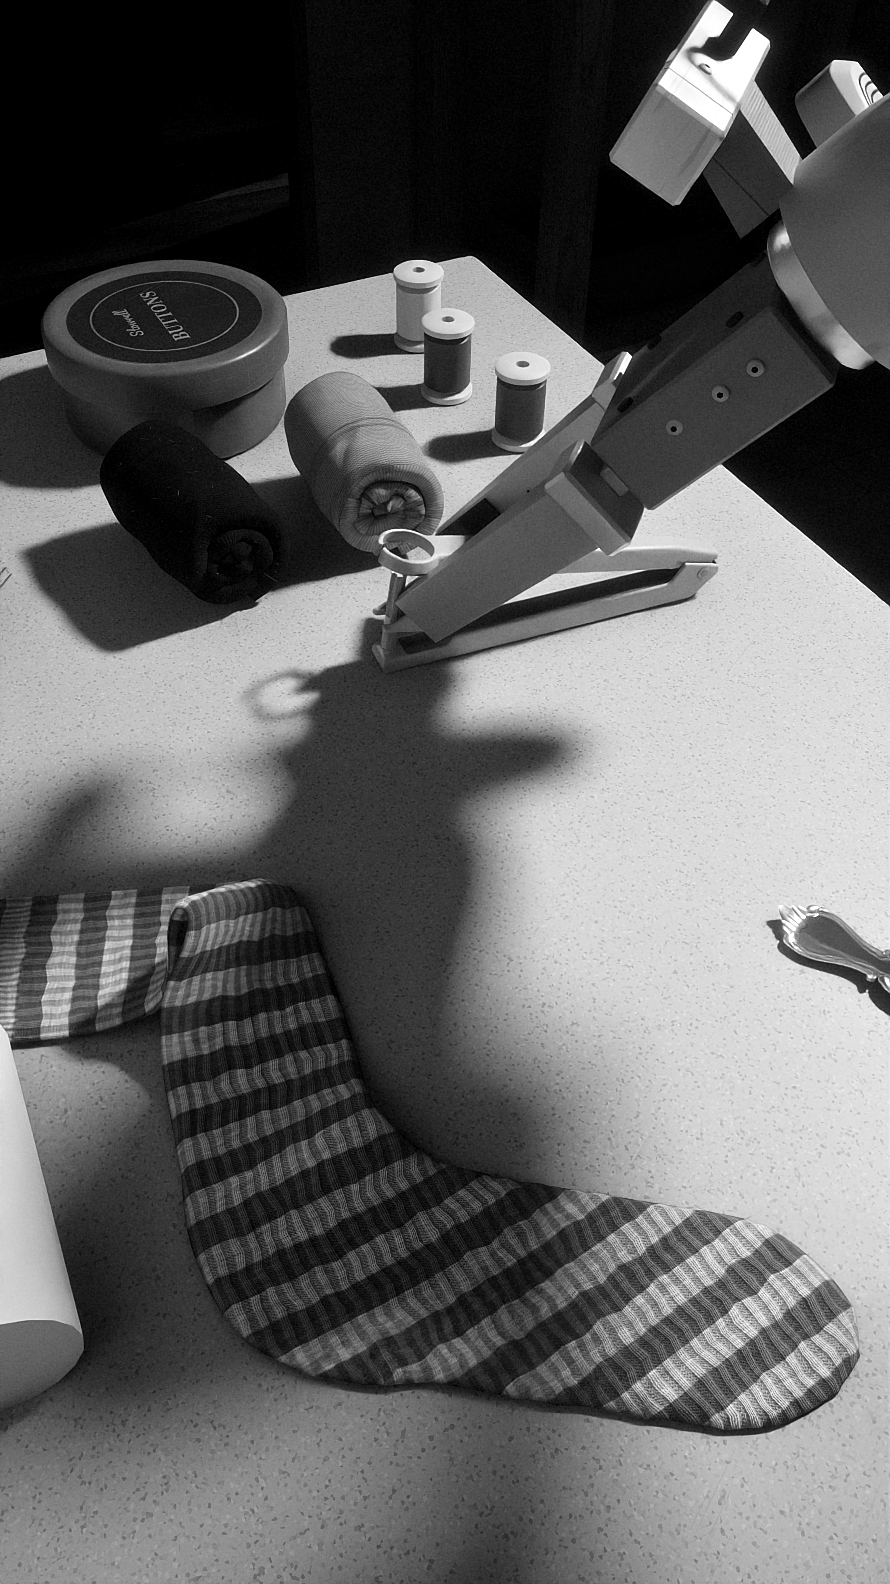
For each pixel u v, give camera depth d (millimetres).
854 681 576
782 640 595
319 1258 389
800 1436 362
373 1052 444
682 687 572
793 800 527
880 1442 361
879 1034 452
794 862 504
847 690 572
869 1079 440
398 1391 369
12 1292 340
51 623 595
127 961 462
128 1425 361
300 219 2357
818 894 494
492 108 2313
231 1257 389
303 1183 400
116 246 2880
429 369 718
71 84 3058
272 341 665
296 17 2098
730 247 2270
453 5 2080
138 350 655
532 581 505
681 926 482
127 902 480
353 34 2120
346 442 603
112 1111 427
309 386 639
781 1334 376
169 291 698
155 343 660
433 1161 412
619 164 387
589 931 480
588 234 1985
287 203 3047
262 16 3953
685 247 2216
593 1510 349
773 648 591
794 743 549
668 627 600
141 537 592
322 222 2303
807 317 417
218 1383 369
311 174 2248
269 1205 397
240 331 670
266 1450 357
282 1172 402
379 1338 374
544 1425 363
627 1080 438
